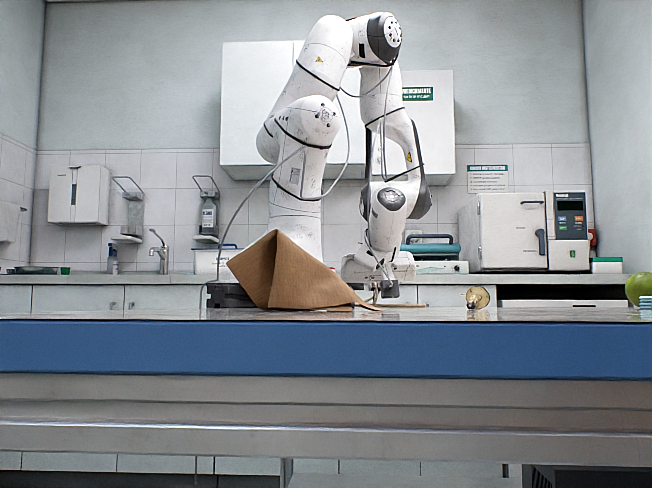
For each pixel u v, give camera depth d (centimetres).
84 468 216.9
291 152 108.4
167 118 295.0
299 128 105.8
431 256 251.3
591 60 277.8
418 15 293.5
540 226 223.9
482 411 24.5
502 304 217.7
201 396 24.7
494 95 286.1
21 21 284.2
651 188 222.2
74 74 300.9
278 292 48.6
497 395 23.7
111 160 293.2
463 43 290.3
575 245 222.5
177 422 25.0
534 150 280.8
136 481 221.5
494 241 224.3
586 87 283.8
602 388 23.4
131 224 287.9
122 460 216.4
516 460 23.4
